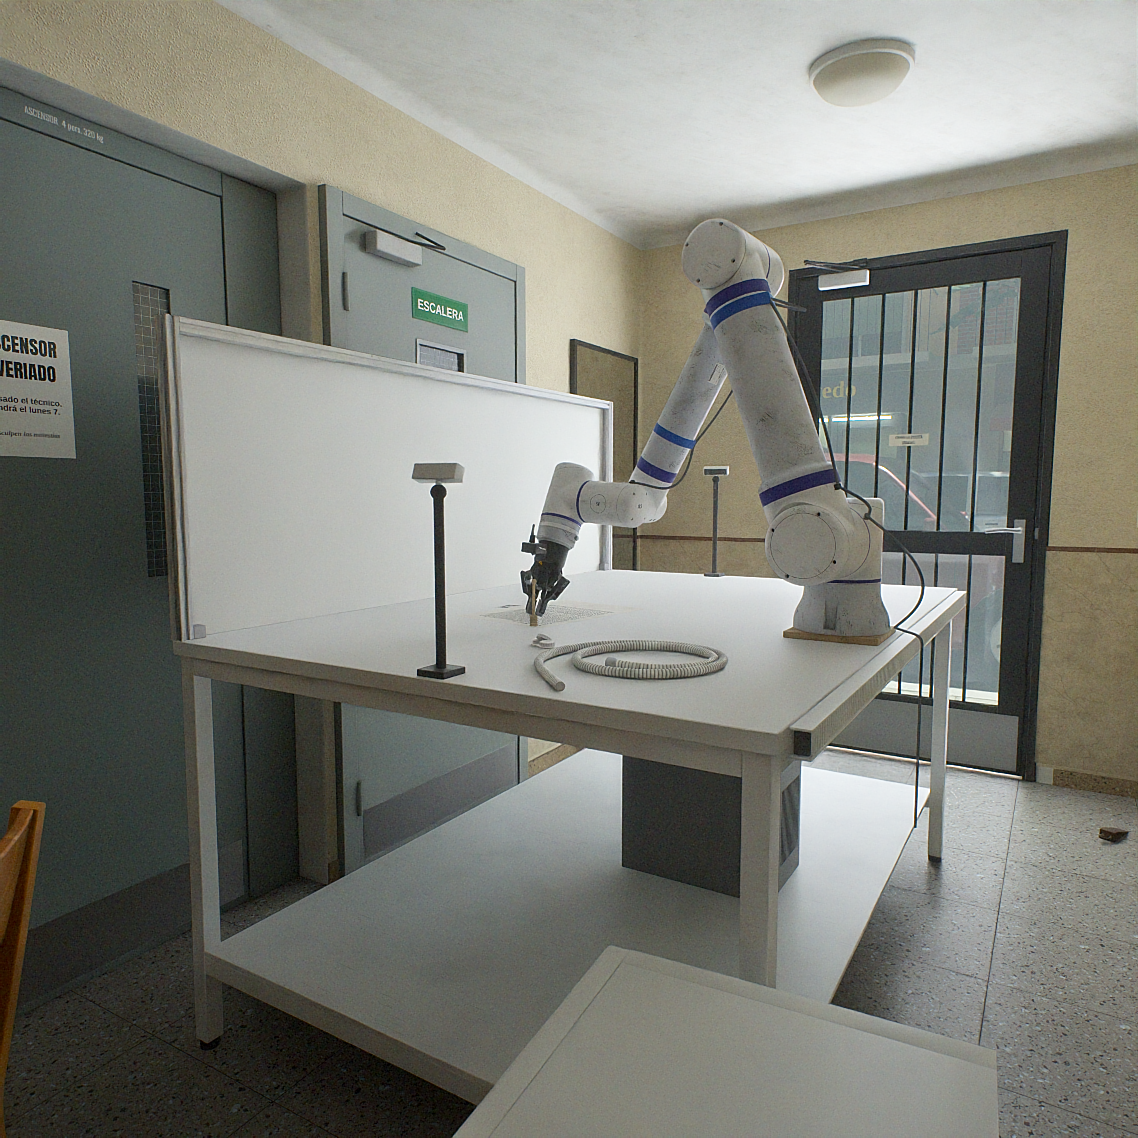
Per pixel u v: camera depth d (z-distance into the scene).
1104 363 3.255
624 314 4.088
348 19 2.262
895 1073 0.659
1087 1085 1.726
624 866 2.180
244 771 2.443
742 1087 0.642
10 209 1.842
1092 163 3.218
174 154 2.156
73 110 1.933
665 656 1.569
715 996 0.756
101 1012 1.962
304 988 1.657
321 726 2.535
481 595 2.501
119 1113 1.648
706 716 1.149
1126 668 3.299
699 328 4.089
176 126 2.028
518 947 1.800
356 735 2.602
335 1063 1.781
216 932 1.819
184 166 2.181
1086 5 2.221
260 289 2.398
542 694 1.274
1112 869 2.698
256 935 1.854
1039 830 3.001
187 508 1.728
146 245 2.108
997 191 3.392
